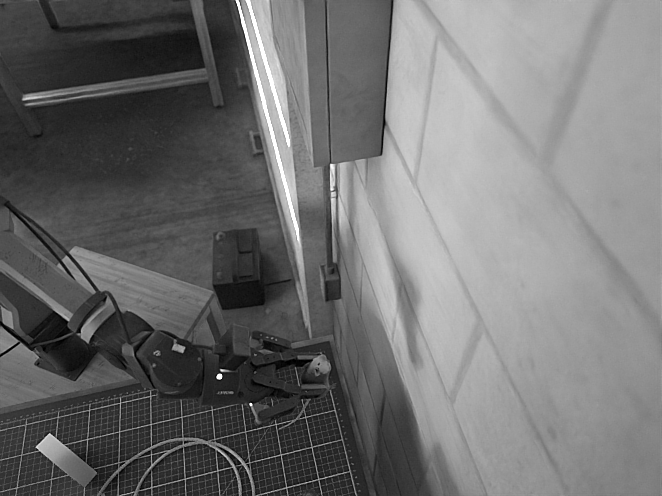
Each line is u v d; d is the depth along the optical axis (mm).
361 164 920
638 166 274
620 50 271
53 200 2445
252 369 721
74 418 873
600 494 370
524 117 372
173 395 671
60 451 748
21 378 983
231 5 3545
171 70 3124
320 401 885
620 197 292
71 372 985
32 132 2710
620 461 339
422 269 684
